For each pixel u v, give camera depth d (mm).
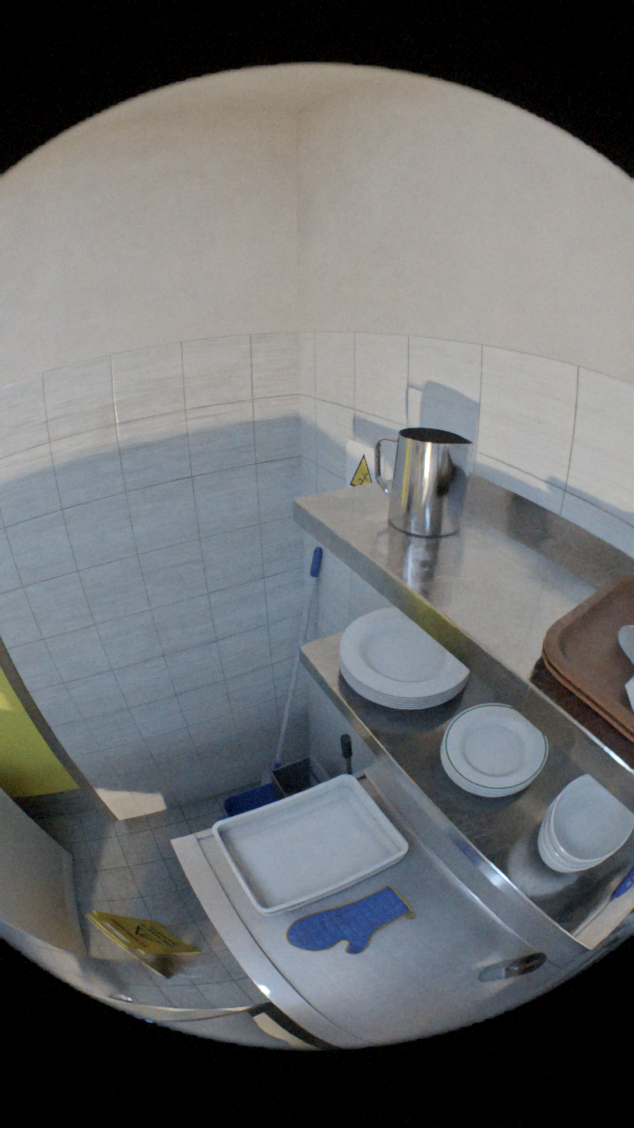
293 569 1553
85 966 695
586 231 335
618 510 496
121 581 1254
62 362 888
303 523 730
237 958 593
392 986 500
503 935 590
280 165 836
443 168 485
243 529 1389
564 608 460
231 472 1285
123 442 1083
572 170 249
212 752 1778
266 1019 583
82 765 1461
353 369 996
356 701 767
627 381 414
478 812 535
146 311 941
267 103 582
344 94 477
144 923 1056
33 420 915
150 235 820
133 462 1123
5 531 991
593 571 529
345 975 557
